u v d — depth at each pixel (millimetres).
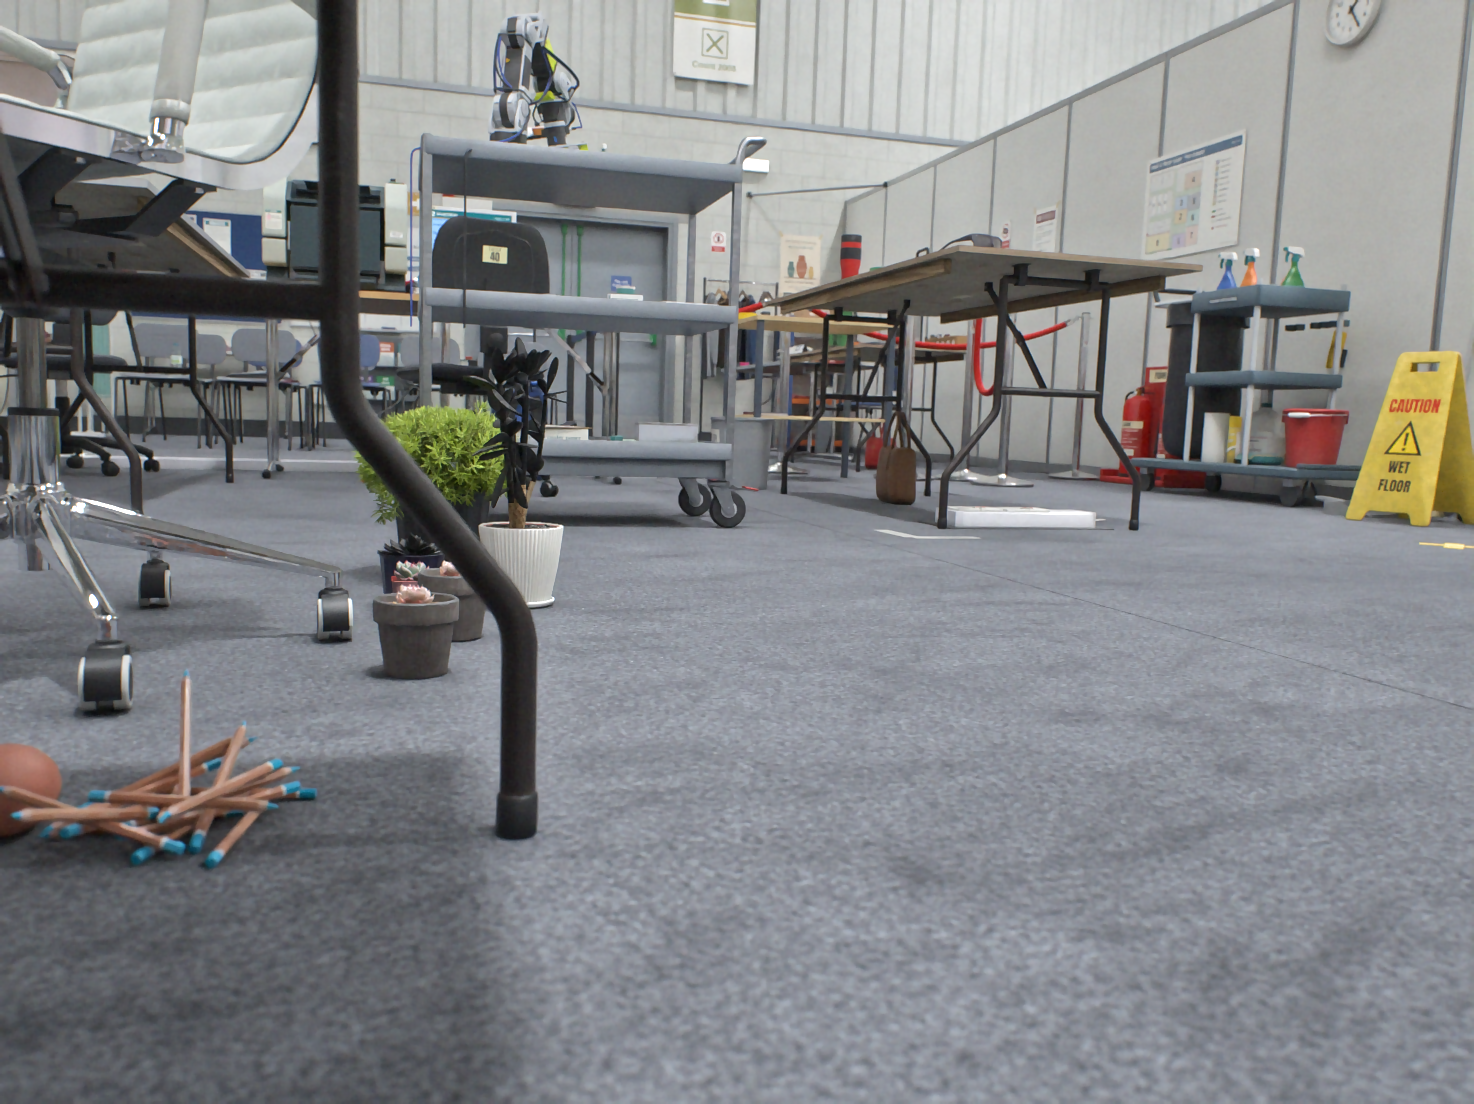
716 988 586
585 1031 541
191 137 1367
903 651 1478
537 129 3161
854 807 870
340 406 717
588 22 10702
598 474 2932
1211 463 5326
